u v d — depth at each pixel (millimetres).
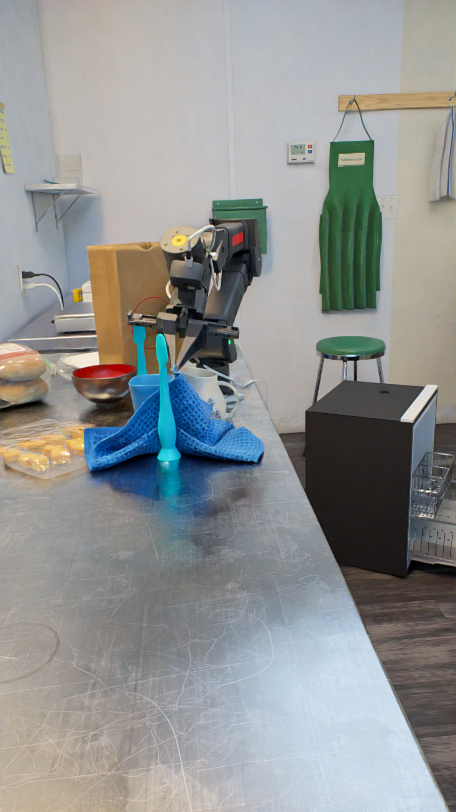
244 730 428
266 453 910
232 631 528
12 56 2448
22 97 2566
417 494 2307
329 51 3118
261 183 3272
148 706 452
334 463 2191
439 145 3228
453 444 3396
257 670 482
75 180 3203
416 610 2025
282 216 3327
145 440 894
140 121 3146
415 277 3473
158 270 1245
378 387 2430
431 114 3236
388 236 3398
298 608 554
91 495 796
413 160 3295
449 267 3471
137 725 436
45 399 1230
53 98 3089
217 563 630
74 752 416
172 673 483
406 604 2057
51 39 3017
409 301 3510
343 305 3455
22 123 2536
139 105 3125
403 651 1843
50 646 519
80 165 3184
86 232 3279
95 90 3092
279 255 3385
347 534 2246
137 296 1220
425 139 3269
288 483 807
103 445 895
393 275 3461
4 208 2193
